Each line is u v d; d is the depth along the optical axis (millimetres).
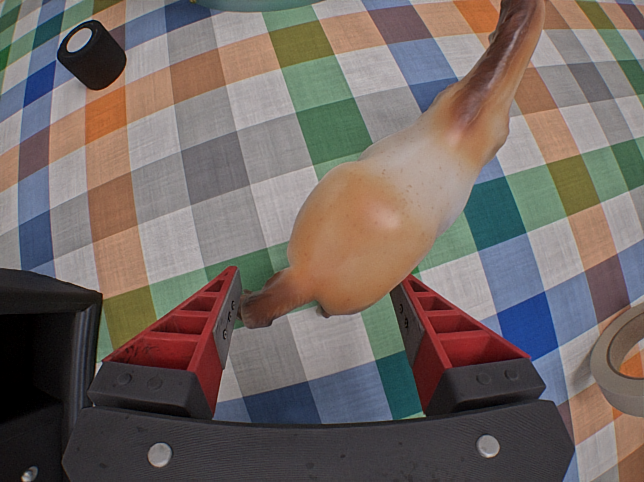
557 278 223
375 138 244
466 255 228
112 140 251
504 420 63
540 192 235
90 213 241
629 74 256
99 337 224
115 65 250
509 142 242
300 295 115
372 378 216
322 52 259
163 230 237
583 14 271
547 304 220
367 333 222
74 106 260
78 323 208
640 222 228
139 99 257
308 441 61
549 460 52
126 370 80
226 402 216
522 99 249
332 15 267
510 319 220
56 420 187
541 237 229
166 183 243
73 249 236
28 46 282
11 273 189
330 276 111
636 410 140
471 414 65
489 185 237
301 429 63
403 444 60
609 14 272
